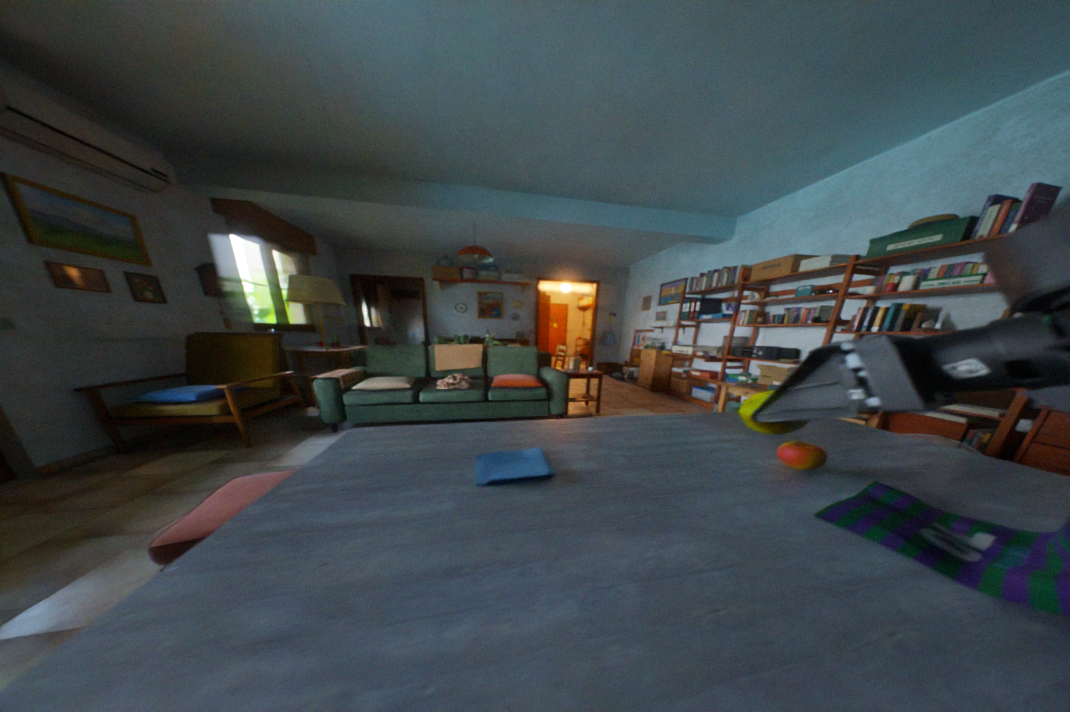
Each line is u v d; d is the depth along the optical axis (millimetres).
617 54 1333
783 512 356
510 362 2833
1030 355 163
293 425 2265
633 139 1915
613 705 168
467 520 328
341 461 465
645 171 2290
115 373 1838
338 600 229
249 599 228
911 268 1884
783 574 263
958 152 1686
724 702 170
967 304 1669
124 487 1452
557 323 9088
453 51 1335
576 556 279
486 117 1746
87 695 167
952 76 1407
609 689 176
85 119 1577
